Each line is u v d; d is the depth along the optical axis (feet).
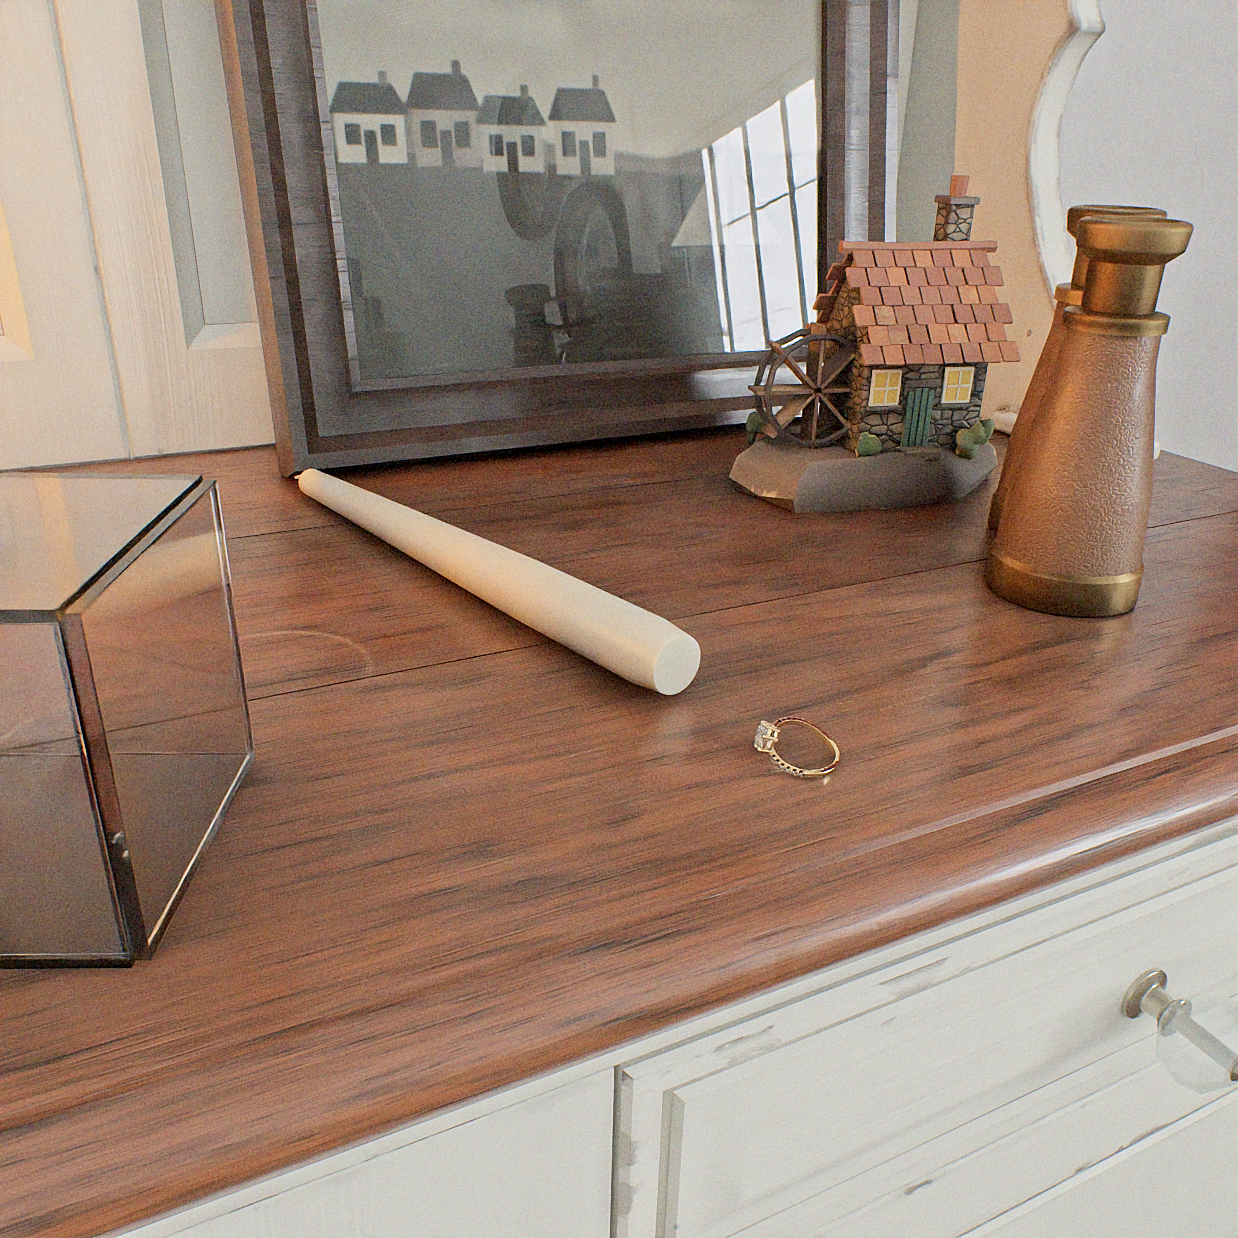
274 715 0.983
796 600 1.252
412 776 0.897
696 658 1.021
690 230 1.846
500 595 1.154
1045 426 1.199
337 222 1.569
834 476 1.526
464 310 1.703
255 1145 0.608
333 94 1.548
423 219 1.644
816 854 0.814
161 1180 0.587
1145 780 0.942
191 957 0.698
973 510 1.567
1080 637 1.178
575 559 1.353
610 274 1.799
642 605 1.228
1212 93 2.592
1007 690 1.061
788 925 0.769
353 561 1.329
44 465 1.638
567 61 1.687
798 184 1.919
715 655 1.116
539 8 1.650
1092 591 1.209
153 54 1.511
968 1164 1.137
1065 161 2.470
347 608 1.201
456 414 1.698
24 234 1.514
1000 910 0.977
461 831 0.829
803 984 0.887
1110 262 1.119
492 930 0.728
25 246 1.520
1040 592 1.227
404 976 0.687
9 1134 0.586
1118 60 2.427
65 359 1.596
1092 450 1.166
